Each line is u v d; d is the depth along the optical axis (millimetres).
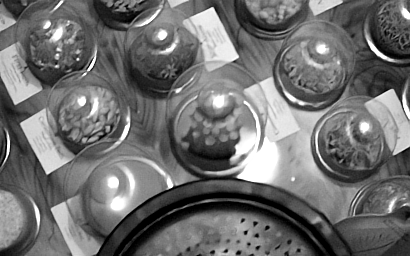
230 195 535
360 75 924
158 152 908
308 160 905
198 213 536
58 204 897
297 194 897
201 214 536
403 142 907
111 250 514
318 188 899
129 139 911
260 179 901
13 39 936
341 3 941
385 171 901
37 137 912
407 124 911
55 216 894
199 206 535
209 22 936
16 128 915
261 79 924
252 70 926
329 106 917
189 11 940
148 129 913
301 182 900
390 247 783
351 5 941
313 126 912
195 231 534
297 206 519
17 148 910
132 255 530
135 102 920
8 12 942
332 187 899
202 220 893
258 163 905
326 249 533
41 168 906
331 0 941
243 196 532
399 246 767
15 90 923
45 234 891
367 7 940
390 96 917
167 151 908
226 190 521
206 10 939
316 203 895
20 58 930
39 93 923
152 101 920
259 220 535
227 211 536
